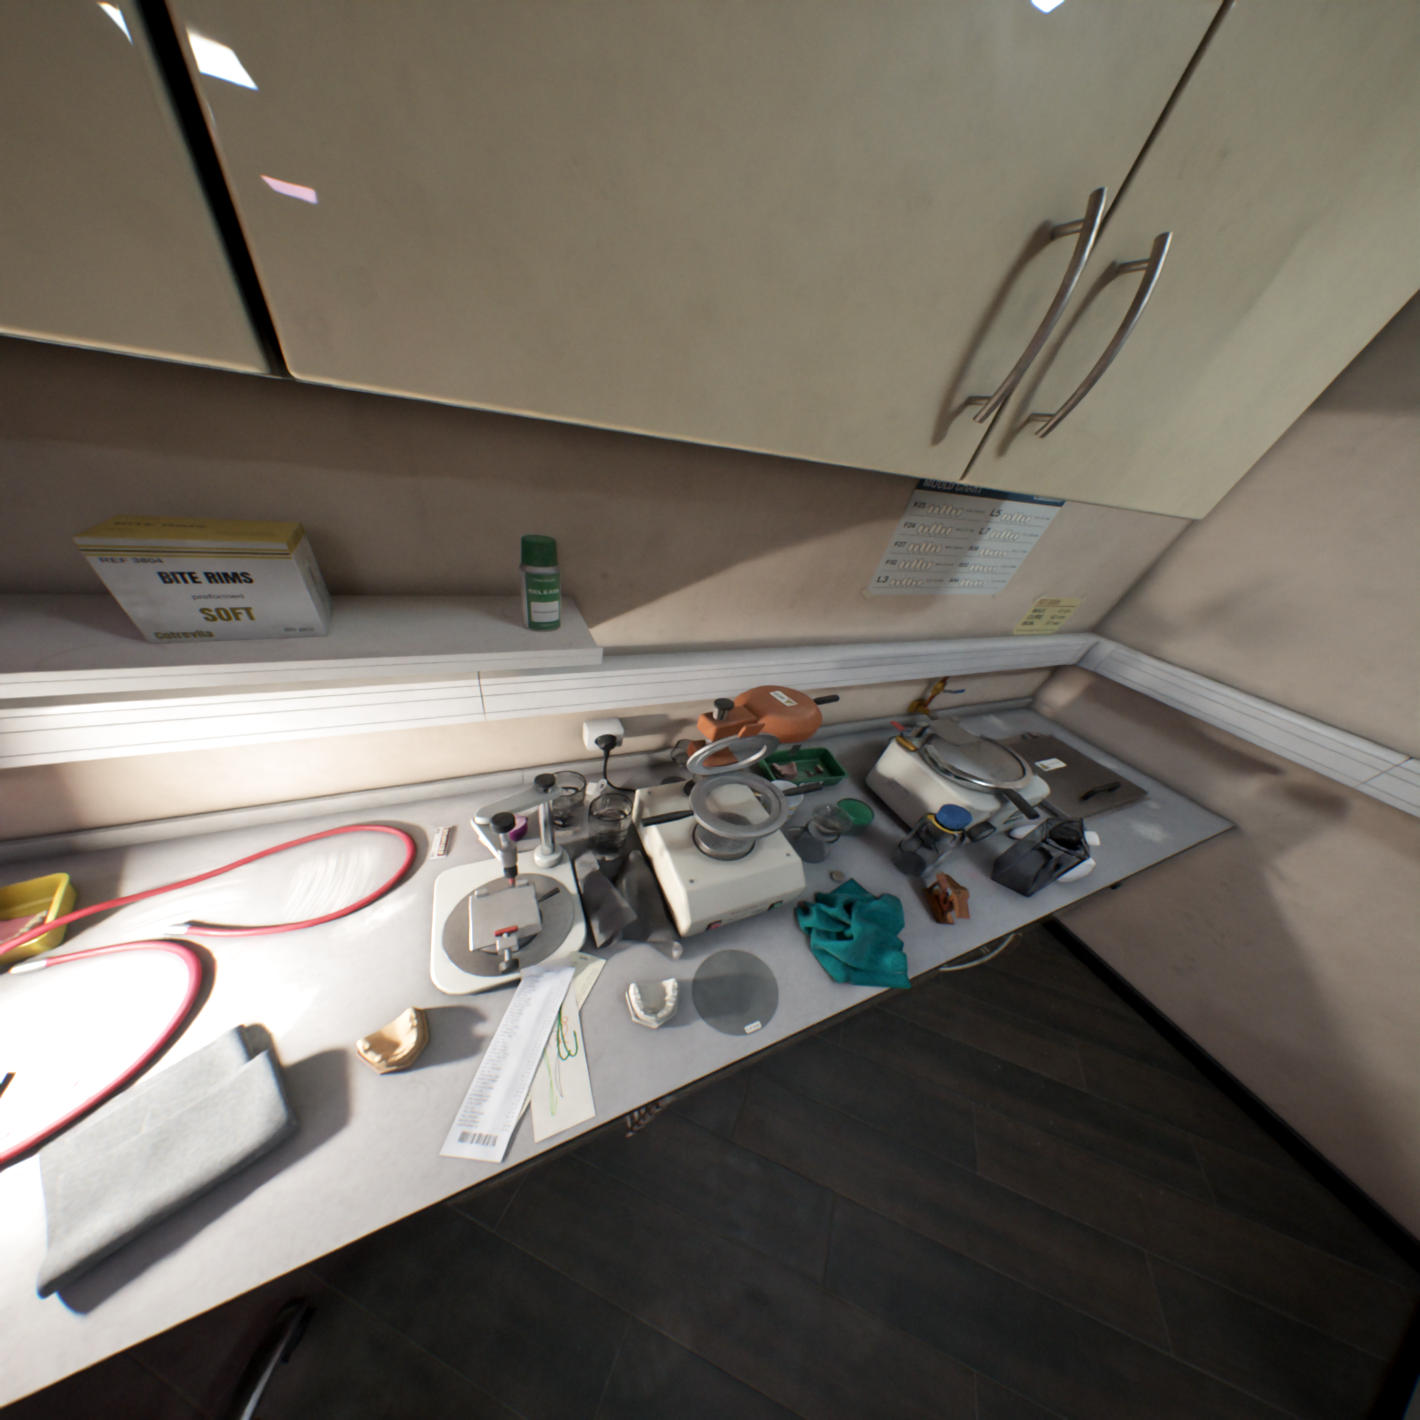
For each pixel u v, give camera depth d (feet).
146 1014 1.805
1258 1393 2.845
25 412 1.327
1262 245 1.288
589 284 0.844
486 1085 1.768
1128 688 4.619
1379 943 3.438
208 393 1.429
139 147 0.598
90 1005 1.803
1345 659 3.422
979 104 0.865
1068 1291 3.090
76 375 1.314
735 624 2.922
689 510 2.273
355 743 2.516
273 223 0.675
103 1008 1.801
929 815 2.807
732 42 0.711
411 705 2.263
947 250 1.015
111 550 1.265
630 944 2.328
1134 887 4.775
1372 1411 2.850
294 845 2.504
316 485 1.682
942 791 3.031
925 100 0.835
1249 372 1.619
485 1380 2.498
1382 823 3.362
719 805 2.793
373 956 2.104
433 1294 2.709
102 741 1.858
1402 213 1.383
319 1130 1.603
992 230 1.020
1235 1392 2.835
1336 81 1.062
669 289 0.890
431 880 2.466
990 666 4.179
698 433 1.094
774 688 2.763
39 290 0.644
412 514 1.856
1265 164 1.135
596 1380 2.548
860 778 3.806
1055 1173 3.612
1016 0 0.789
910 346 1.132
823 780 3.540
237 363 0.757
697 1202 3.189
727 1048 1.999
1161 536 4.031
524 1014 1.990
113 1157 1.462
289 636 1.603
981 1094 3.998
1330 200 1.267
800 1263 3.021
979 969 5.006
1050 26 0.826
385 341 0.800
